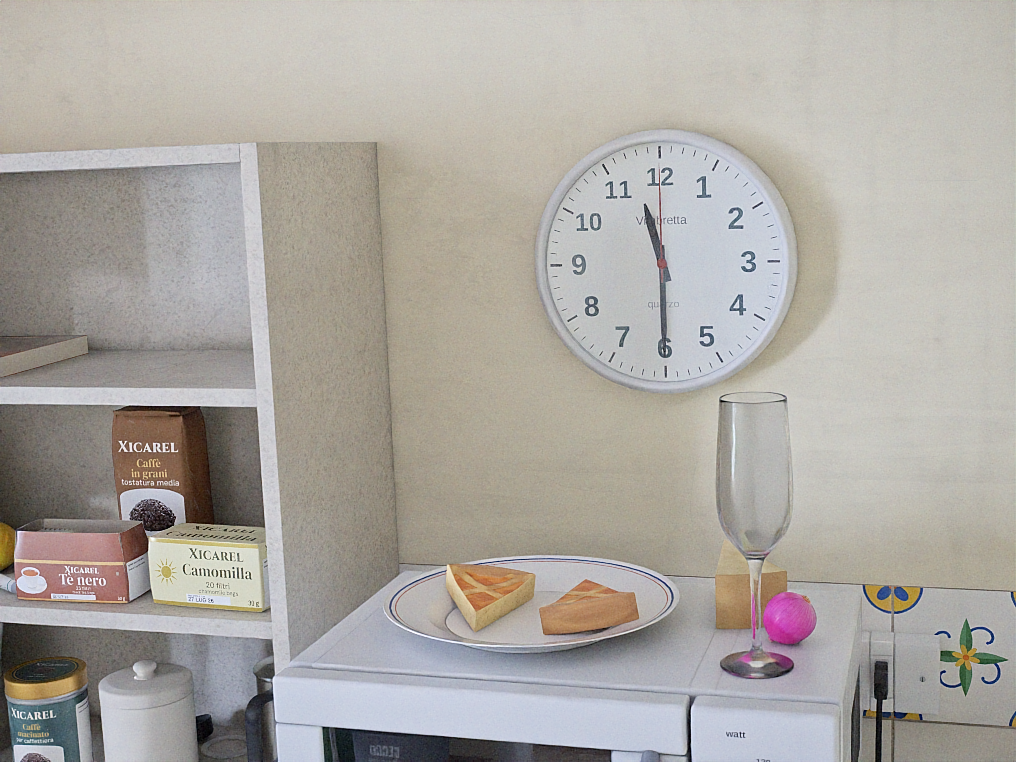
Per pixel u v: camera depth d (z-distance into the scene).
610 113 1.540
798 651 1.167
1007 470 1.481
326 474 1.490
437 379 1.645
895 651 1.508
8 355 1.549
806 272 1.507
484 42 1.567
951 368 1.481
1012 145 1.430
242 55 1.651
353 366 1.556
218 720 1.776
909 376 1.494
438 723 1.127
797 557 1.558
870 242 1.484
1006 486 1.484
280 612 1.404
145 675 1.567
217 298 1.685
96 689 1.820
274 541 1.394
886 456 1.514
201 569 1.469
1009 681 1.512
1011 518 1.487
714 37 1.497
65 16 1.707
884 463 1.515
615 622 1.206
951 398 1.485
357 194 1.565
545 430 1.617
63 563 1.510
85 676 1.601
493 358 1.621
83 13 1.700
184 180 1.673
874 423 1.512
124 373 1.529
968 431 1.486
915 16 1.437
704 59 1.503
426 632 1.188
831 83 1.470
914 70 1.446
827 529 1.544
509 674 1.142
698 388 1.528
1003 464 1.481
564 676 1.132
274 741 1.586
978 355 1.471
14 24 1.728
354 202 1.557
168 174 1.678
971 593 1.509
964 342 1.473
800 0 1.466
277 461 1.380
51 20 1.713
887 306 1.489
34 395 1.460
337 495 1.517
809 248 1.503
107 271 1.721
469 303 1.619
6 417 1.795
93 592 1.506
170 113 1.688
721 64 1.499
